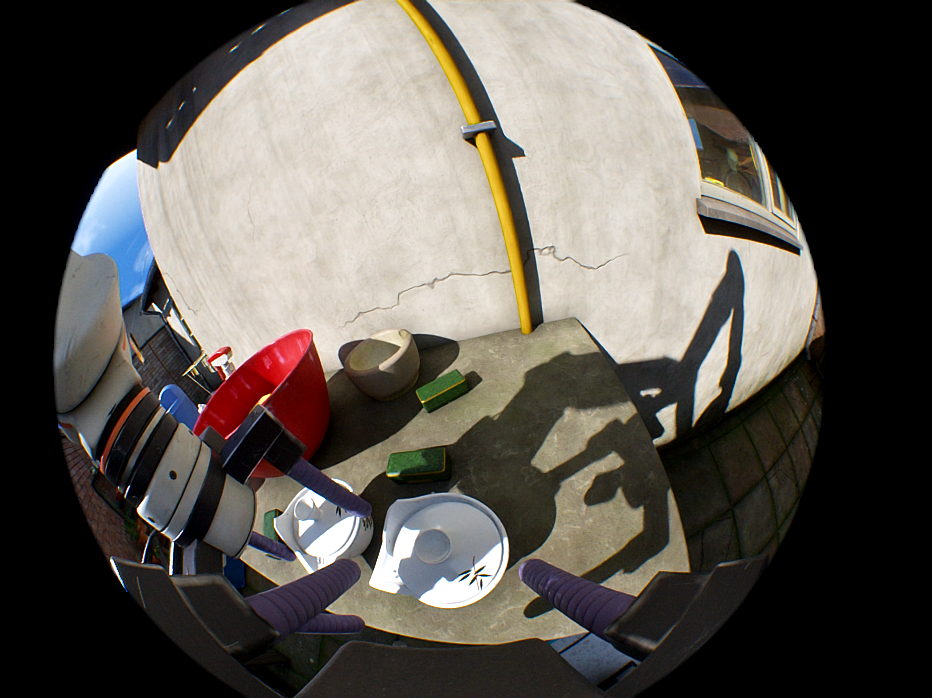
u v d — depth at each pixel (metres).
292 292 0.416
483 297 0.404
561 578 0.062
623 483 0.168
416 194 0.300
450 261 0.368
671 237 0.261
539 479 0.212
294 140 0.222
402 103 0.198
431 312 0.431
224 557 0.064
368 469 0.288
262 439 0.107
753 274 0.195
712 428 0.648
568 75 0.121
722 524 0.296
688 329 0.372
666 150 0.152
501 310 0.416
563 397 0.279
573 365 0.313
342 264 0.379
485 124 0.198
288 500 0.273
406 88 0.179
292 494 0.281
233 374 0.362
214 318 0.463
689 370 0.448
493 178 0.253
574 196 0.271
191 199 0.241
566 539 0.154
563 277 0.362
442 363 0.419
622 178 0.227
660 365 0.452
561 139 0.213
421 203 0.309
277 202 0.296
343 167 0.268
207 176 0.219
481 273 0.376
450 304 0.418
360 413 0.383
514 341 0.402
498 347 0.404
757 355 0.338
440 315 0.434
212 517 0.060
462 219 0.322
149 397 0.052
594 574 0.116
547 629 0.091
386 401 0.387
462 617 0.123
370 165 0.269
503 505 0.204
